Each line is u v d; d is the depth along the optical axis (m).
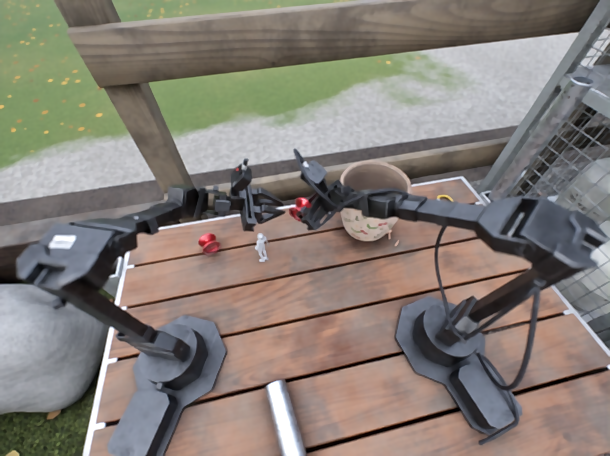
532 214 0.375
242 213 0.700
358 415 0.614
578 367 0.665
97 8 0.677
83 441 1.024
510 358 0.679
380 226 0.787
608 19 0.824
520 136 1.133
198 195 0.620
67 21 0.684
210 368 0.668
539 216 0.372
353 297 0.782
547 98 1.006
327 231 0.940
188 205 0.588
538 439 0.583
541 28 0.907
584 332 0.714
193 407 0.628
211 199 1.171
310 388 0.647
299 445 0.551
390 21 0.798
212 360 0.678
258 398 0.637
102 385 0.659
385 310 0.758
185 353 0.613
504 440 0.583
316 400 0.632
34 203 1.780
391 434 0.592
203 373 0.661
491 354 0.686
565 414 0.608
